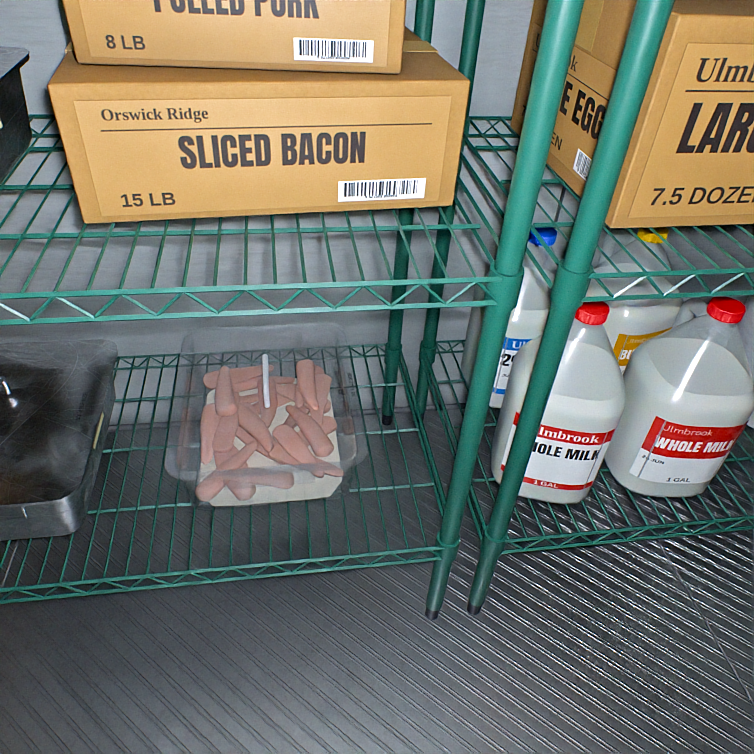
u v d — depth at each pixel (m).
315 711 0.852
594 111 0.662
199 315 0.543
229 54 0.567
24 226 0.955
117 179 0.579
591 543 0.881
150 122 0.554
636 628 0.969
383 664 0.906
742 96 0.577
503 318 0.596
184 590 0.981
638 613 0.989
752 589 1.033
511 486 0.770
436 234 1.067
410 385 1.086
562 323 0.610
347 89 0.572
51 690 0.856
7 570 0.993
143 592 0.975
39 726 0.821
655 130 0.585
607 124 0.494
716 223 0.666
